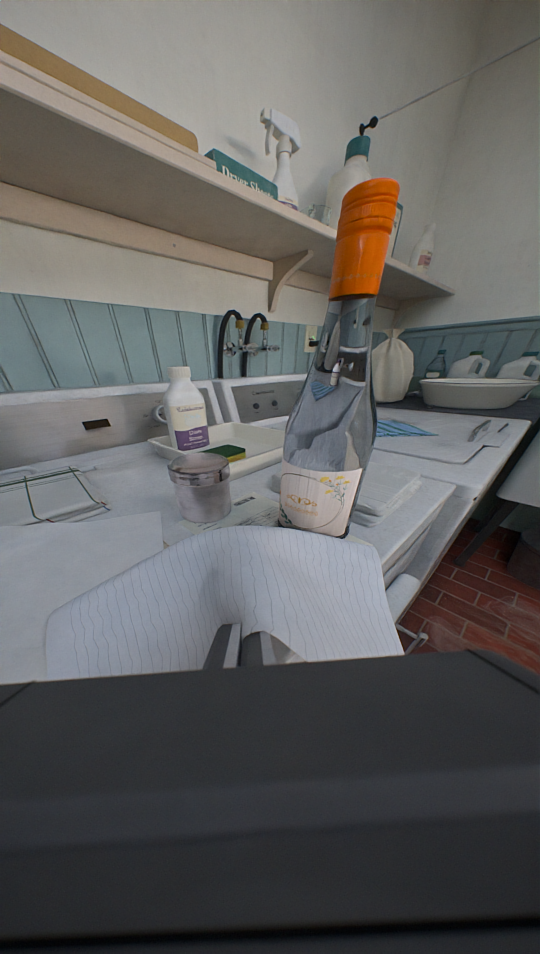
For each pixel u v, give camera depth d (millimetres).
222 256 666
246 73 554
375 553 224
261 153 638
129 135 344
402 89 812
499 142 986
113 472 482
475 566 1236
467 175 1069
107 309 576
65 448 516
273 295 808
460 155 1060
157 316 646
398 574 451
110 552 273
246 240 627
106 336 597
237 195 459
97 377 620
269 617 100
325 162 753
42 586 233
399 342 1052
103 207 482
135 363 660
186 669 133
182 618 161
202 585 170
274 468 480
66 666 162
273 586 128
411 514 327
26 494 343
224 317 715
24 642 185
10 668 169
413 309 1373
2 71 268
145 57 457
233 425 671
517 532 1466
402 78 795
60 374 573
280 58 581
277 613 104
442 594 1097
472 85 974
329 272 870
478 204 1081
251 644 79
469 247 1148
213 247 644
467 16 849
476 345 1265
